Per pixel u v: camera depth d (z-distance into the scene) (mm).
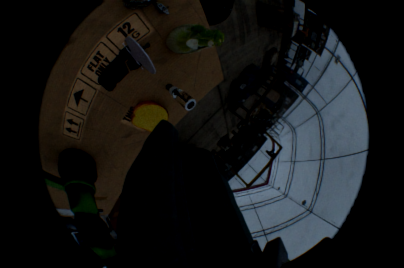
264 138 7400
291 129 6501
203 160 63
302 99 3717
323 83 1693
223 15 312
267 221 3500
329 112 2011
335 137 1568
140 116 224
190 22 129
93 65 65
